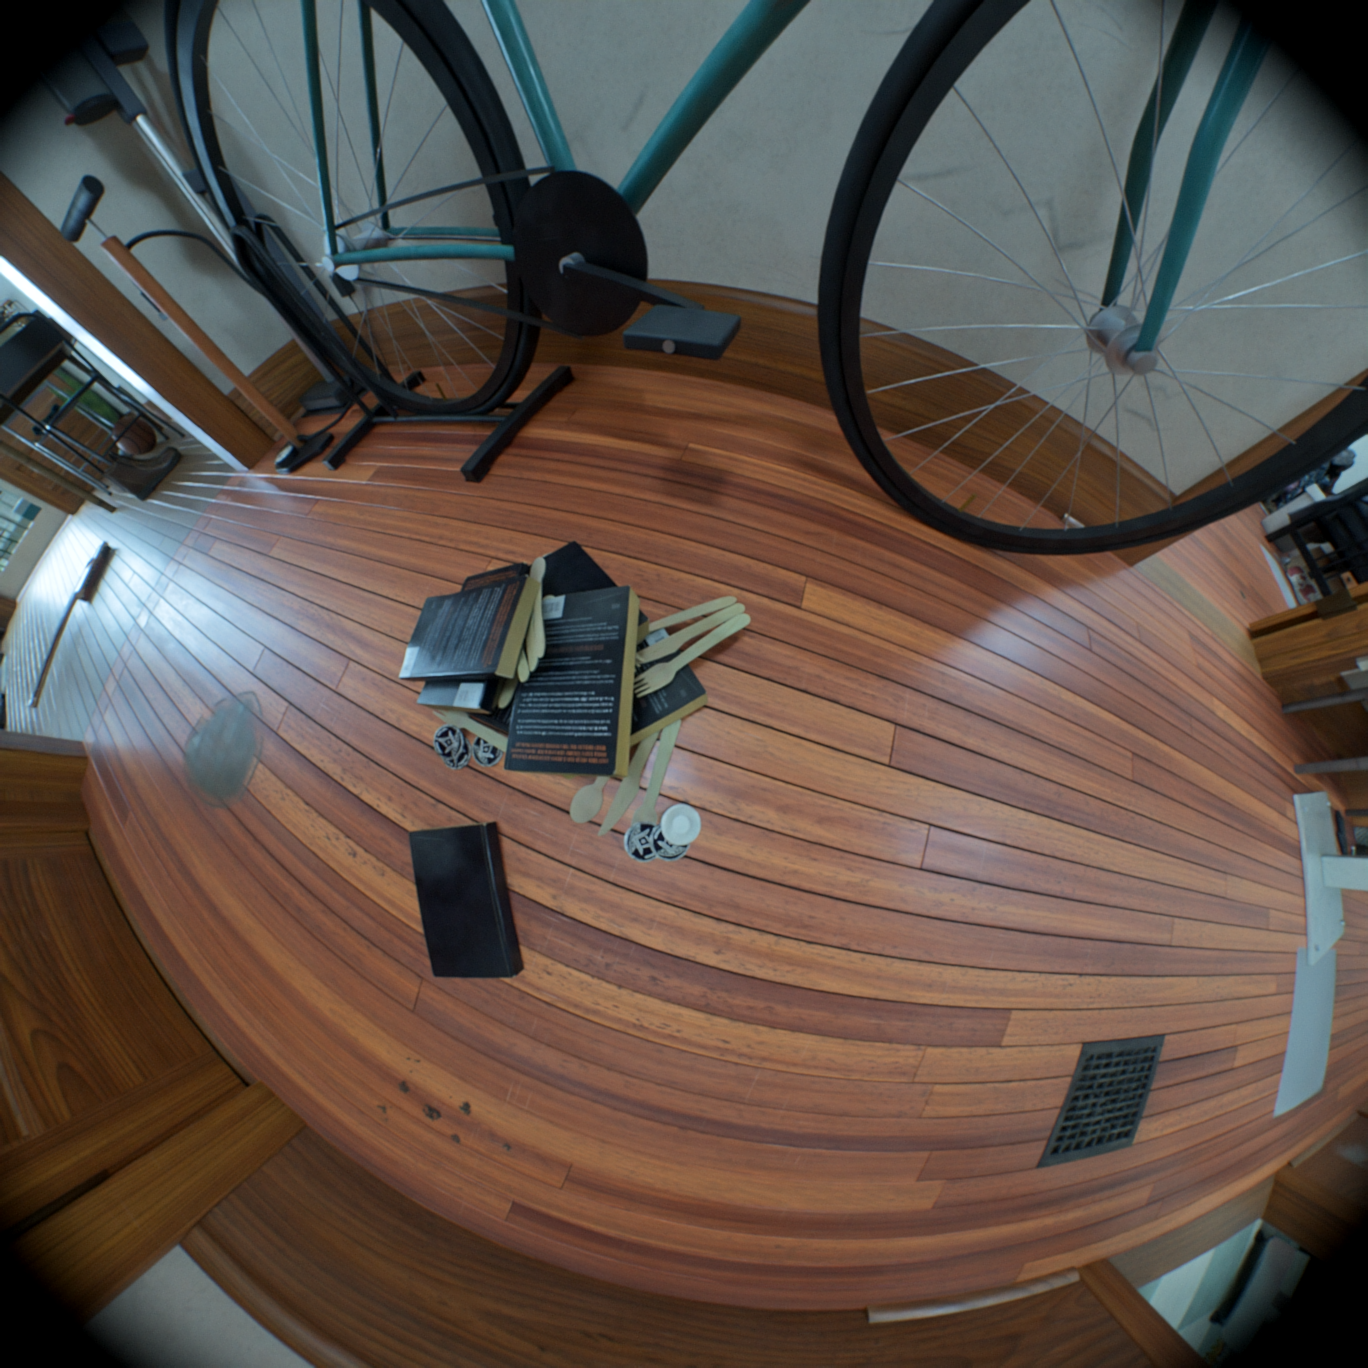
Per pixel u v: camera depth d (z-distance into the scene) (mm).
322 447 556
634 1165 219
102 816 292
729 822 346
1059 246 172
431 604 349
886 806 348
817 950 303
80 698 371
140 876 270
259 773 346
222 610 435
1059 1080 214
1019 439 425
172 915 261
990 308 285
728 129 194
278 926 283
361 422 544
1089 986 254
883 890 320
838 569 438
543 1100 245
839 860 332
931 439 519
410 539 461
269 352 480
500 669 274
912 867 328
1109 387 272
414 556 449
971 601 429
